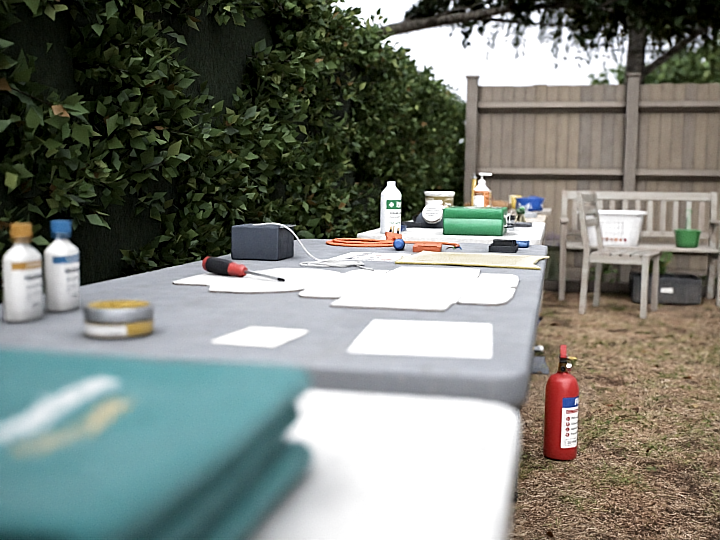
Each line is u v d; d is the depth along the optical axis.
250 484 0.459
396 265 1.888
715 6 9.711
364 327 1.084
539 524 2.421
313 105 3.849
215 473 0.382
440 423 0.658
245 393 0.473
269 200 3.194
